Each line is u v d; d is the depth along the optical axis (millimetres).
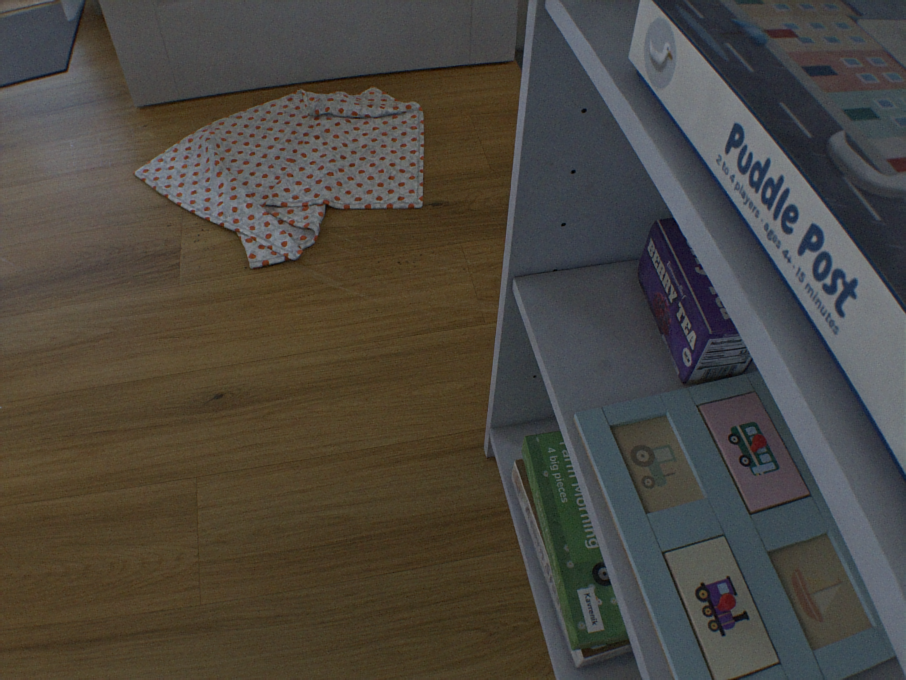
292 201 1315
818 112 283
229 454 1012
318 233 1266
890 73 308
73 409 1052
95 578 893
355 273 1226
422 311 1176
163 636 851
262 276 1220
